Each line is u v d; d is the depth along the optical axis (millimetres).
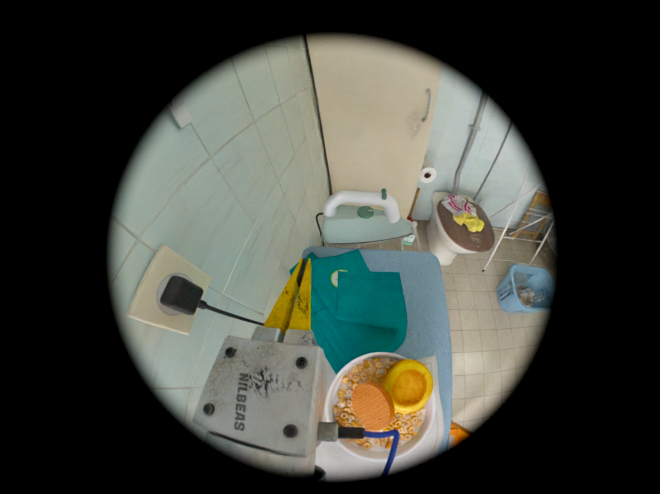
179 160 157
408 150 742
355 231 419
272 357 84
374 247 1445
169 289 140
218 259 243
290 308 141
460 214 941
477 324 990
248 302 323
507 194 1077
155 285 134
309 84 518
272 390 70
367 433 70
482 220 929
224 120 210
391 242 1452
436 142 928
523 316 930
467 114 719
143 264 131
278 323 120
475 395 752
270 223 391
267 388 71
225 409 61
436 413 220
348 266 401
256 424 57
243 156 272
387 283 366
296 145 489
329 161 867
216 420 56
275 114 347
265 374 76
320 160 769
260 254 359
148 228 135
